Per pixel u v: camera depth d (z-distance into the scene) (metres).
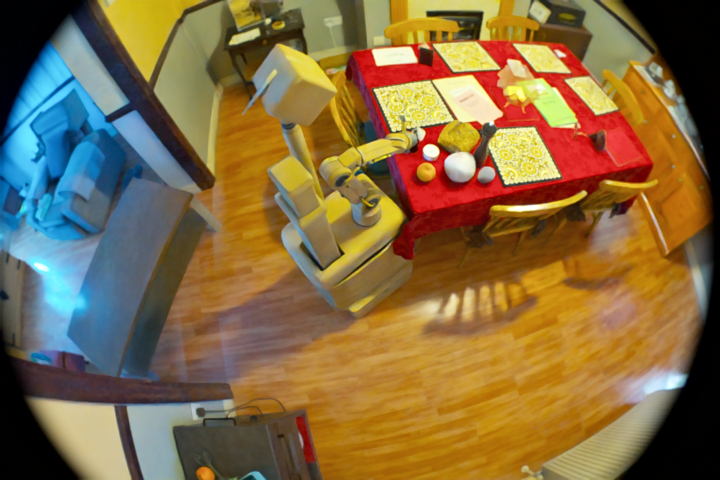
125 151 2.588
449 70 1.502
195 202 1.775
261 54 2.516
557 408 1.443
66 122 1.794
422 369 1.656
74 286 2.062
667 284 1.587
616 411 1.333
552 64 1.510
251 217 2.119
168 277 1.829
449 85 1.448
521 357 1.607
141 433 0.831
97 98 1.222
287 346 1.773
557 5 1.817
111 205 2.337
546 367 1.558
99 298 1.511
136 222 1.684
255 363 1.745
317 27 2.381
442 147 1.287
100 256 1.624
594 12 1.834
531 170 1.221
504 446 1.408
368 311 1.805
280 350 1.766
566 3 1.846
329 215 1.295
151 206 1.715
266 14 2.137
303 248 1.259
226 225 2.116
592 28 1.998
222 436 0.987
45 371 0.505
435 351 1.687
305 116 0.740
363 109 2.406
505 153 1.263
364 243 1.241
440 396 1.584
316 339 1.776
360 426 1.561
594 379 1.464
